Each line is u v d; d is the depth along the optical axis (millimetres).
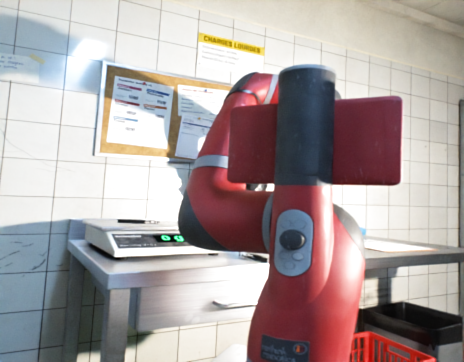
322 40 1841
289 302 508
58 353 1262
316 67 549
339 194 1842
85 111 1341
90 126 1346
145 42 1452
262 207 619
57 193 1287
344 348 508
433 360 1327
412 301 2028
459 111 2299
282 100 568
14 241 1223
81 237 1280
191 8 1545
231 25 1624
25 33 1269
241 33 1644
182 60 1515
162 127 1453
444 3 2077
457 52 2327
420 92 2148
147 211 1420
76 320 1220
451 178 2230
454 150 2257
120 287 759
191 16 1543
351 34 1939
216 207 651
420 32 2181
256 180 622
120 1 1417
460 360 1613
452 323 1740
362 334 1577
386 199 1982
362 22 1978
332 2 1893
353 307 526
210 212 650
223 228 634
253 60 1658
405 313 1924
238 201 645
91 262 898
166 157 1455
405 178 2055
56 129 1296
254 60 1661
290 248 518
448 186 2214
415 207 2078
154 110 1443
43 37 1293
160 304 809
